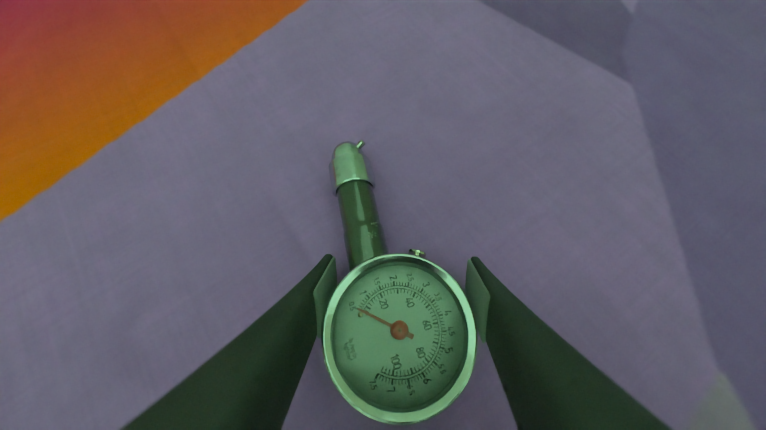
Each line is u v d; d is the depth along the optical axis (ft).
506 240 0.443
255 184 0.479
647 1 0.632
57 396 0.373
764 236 0.443
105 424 0.362
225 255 0.437
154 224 0.456
